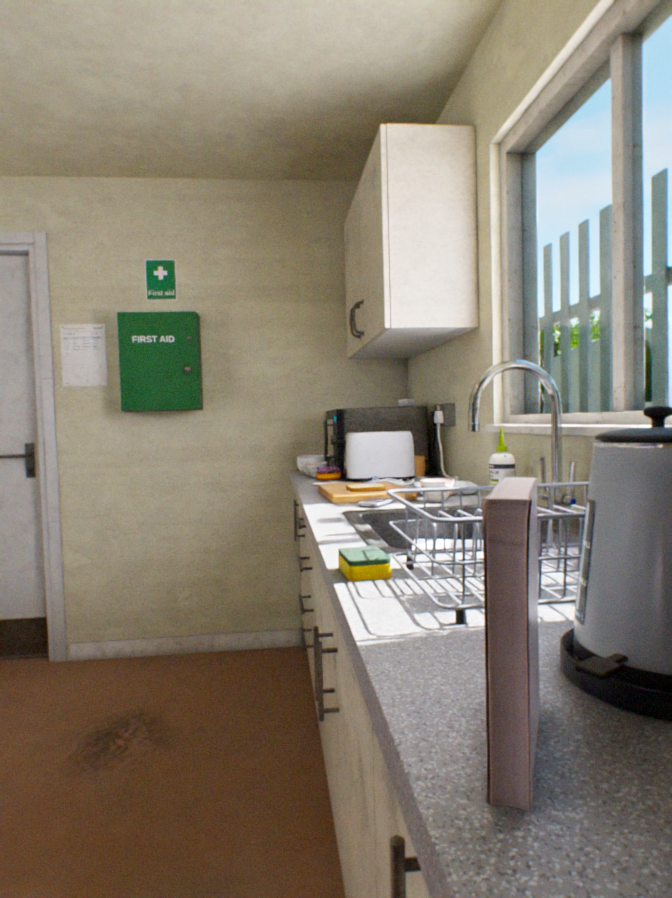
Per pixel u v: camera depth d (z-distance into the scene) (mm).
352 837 1096
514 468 1648
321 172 2918
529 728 369
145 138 2523
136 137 2512
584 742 436
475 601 777
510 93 1714
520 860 322
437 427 2581
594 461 539
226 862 1579
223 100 2244
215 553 3035
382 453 2299
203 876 1532
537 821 352
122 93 2177
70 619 2973
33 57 1951
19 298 2942
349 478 2310
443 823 353
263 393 3027
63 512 2948
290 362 3035
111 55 1953
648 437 486
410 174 1979
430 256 1997
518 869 315
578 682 519
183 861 1587
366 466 2294
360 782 958
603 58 1364
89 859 1603
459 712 485
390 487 1913
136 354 2807
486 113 1902
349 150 2688
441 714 483
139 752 2124
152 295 2948
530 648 374
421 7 1765
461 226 2004
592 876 309
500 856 325
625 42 1273
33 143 2539
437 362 2549
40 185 2873
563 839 337
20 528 2987
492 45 1834
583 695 509
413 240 1989
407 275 1992
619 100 1286
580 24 1328
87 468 2952
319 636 1352
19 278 2938
